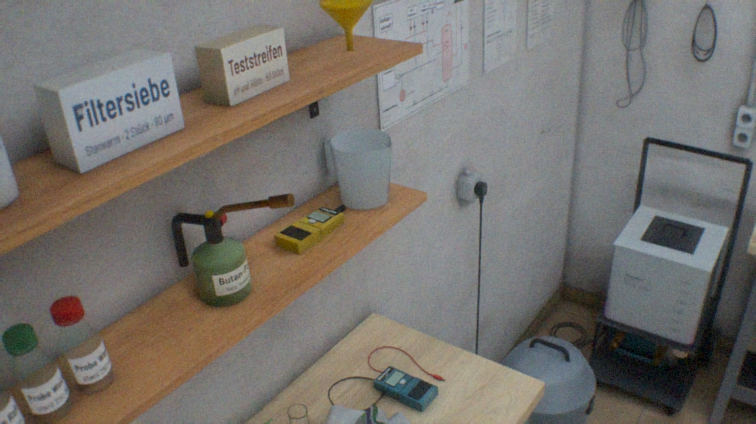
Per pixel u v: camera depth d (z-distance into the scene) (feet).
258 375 4.495
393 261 5.617
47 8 2.635
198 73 3.421
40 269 2.928
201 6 3.315
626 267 7.426
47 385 2.616
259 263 3.786
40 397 2.611
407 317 6.096
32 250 2.871
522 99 7.007
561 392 6.623
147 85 2.665
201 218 3.305
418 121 5.370
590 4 7.899
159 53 2.710
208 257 3.318
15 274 2.824
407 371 4.861
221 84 3.057
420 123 5.403
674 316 7.288
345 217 4.211
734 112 7.351
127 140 2.655
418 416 4.450
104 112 2.527
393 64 3.746
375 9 4.494
